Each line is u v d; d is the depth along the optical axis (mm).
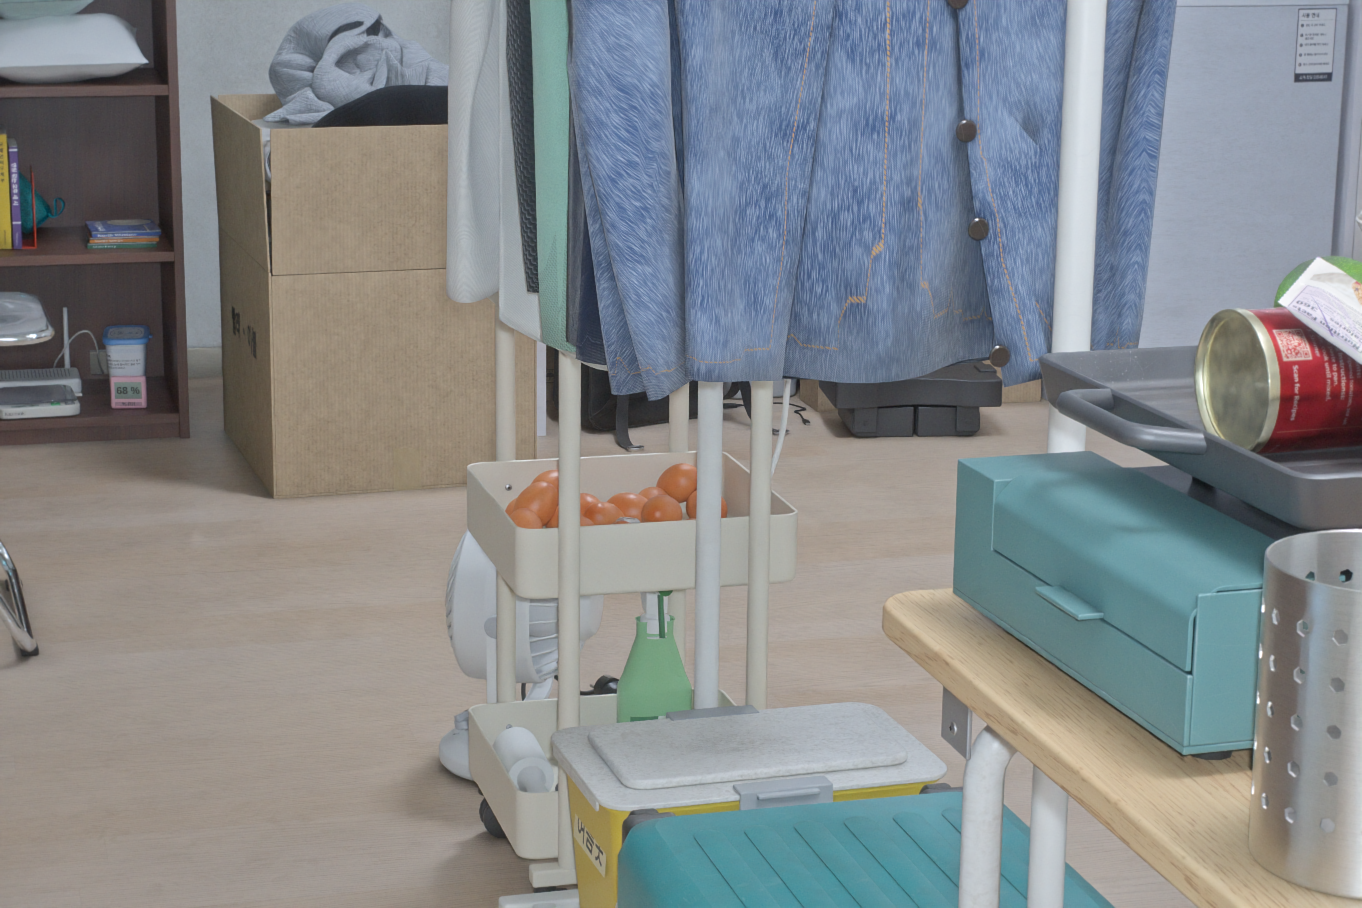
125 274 5247
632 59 1998
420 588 4055
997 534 1405
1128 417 1357
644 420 5135
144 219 5088
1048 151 2107
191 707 3507
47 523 4397
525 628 3167
